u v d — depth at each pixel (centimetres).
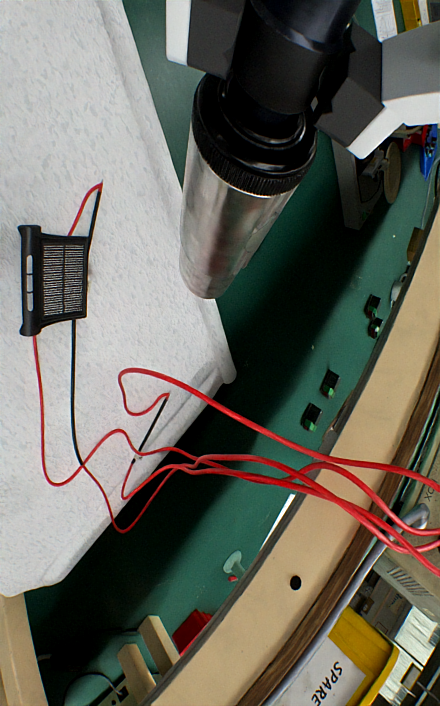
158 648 55.9
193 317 40.2
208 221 8.7
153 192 30.5
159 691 33.2
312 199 55.1
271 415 69.4
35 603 37.6
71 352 29.6
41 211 22.9
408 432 19.1
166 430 43.2
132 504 47.3
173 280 36.1
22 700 20.3
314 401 84.5
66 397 30.7
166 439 42.9
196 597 75.8
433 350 21.1
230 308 49.1
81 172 24.4
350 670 14.5
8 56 15.0
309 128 6.5
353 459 20.7
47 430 29.9
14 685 21.5
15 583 30.7
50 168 22.1
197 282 13.8
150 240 32.1
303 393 77.6
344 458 21.1
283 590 18.3
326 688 14.5
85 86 21.2
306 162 6.5
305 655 15.5
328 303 72.3
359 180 56.8
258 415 65.4
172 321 37.9
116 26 19.5
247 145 6.0
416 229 111.1
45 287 23.8
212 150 6.2
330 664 15.4
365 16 47.7
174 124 32.0
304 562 18.7
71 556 36.2
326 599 16.4
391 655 13.6
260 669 15.9
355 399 43.9
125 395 33.7
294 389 73.3
